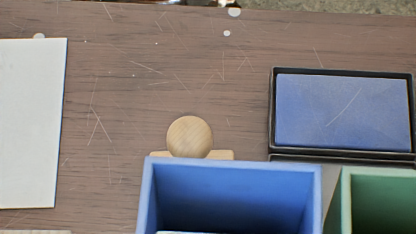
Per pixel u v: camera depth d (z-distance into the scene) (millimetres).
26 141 596
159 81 623
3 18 655
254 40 640
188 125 515
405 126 584
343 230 243
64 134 601
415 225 286
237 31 645
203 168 256
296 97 597
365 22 647
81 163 589
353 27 645
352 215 282
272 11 654
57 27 650
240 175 258
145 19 652
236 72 626
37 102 612
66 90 620
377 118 587
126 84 622
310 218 254
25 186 578
